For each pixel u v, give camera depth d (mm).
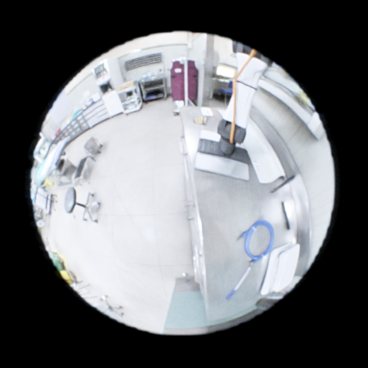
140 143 1557
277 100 226
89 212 1003
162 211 1130
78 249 806
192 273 832
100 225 1036
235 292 165
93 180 1318
